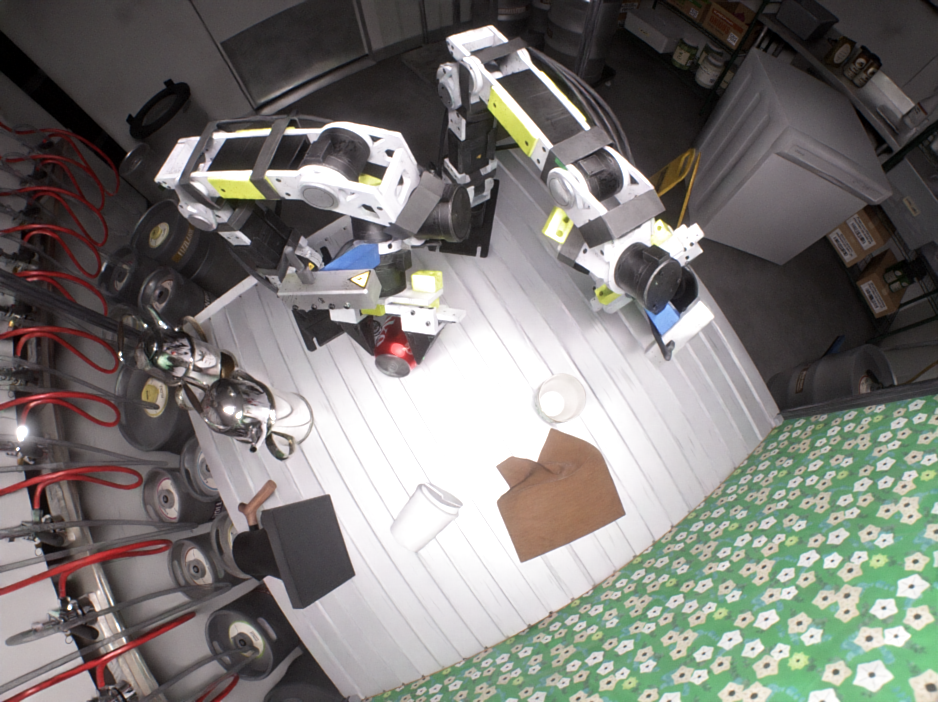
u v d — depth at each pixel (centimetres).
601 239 34.7
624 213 32.6
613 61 210.4
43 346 59.1
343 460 69.0
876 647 14.6
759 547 39.4
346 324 47.9
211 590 82.3
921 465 24.4
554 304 75.8
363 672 57.8
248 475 69.0
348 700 54.4
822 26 94.5
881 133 92.5
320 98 203.2
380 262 40.5
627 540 64.2
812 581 26.5
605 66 191.4
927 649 11.1
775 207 125.1
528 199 83.4
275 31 159.0
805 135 87.0
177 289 108.3
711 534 52.0
